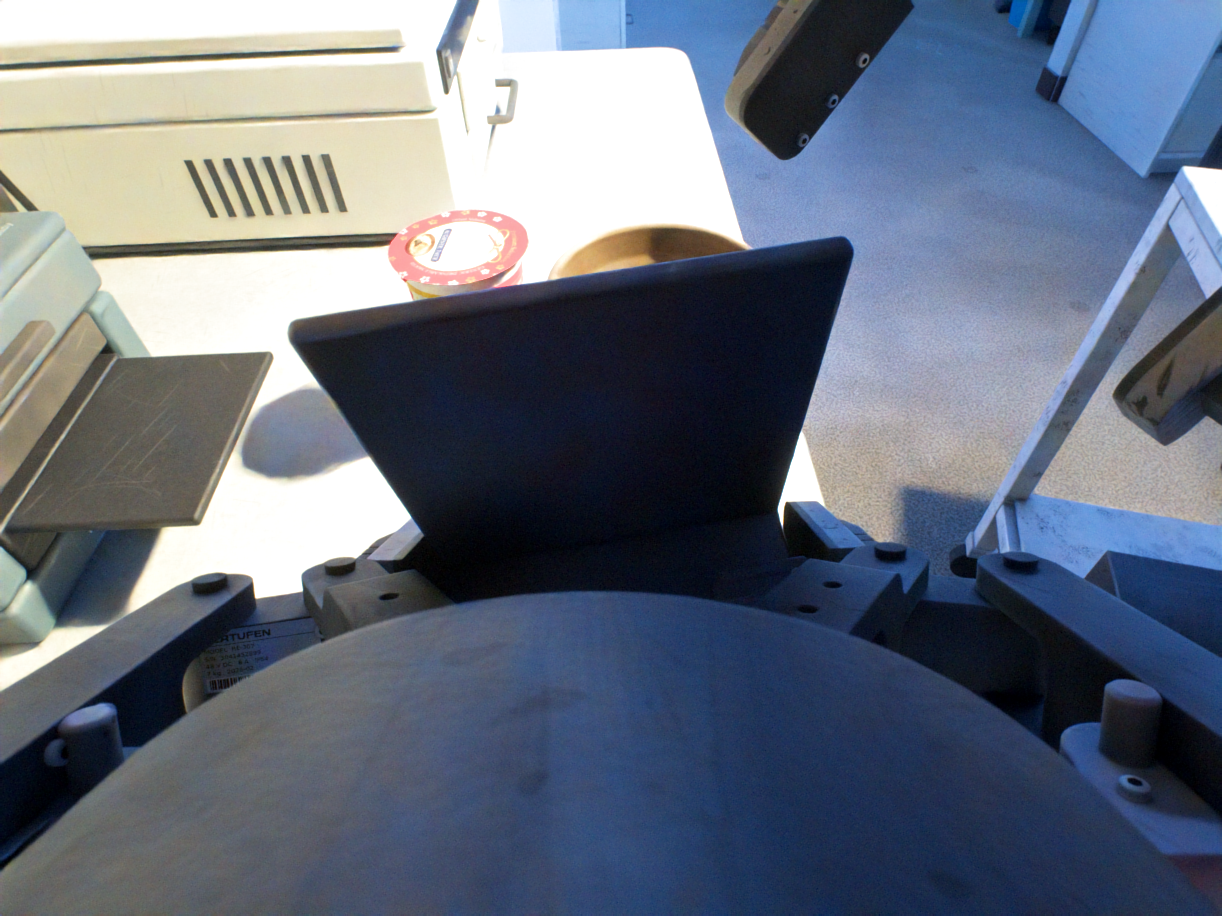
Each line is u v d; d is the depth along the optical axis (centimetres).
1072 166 218.1
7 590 30.9
